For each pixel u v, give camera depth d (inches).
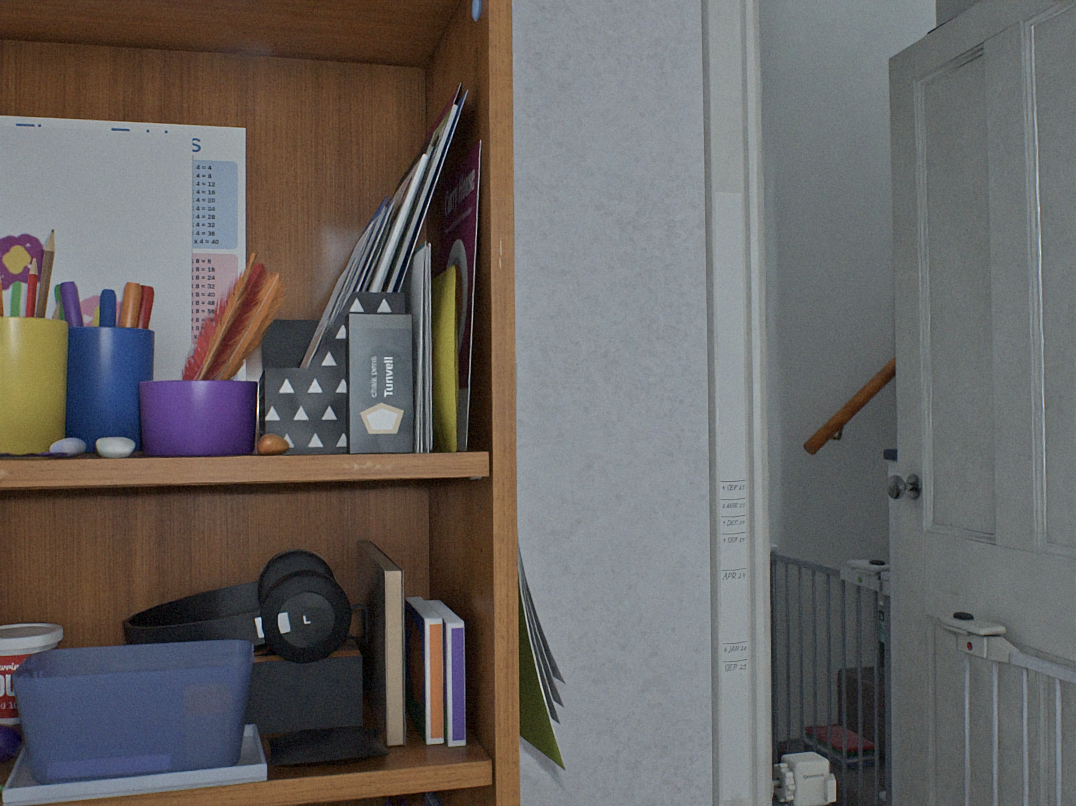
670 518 43.98
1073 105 67.93
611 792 43.01
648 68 44.22
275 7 34.62
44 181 36.85
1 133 36.65
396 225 31.16
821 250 121.57
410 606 34.50
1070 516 68.58
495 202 30.53
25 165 36.74
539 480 42.53
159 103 38.37
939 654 83.36
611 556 43.25
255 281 30.40
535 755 42.20
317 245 39.77
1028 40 71.91
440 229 38.02
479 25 31.81
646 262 43.98
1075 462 68.11
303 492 39.41
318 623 33.22
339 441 30.34
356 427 29.50
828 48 122.52
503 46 30.71
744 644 43.88
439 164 32.38
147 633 32.47
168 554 38.08
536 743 33.12
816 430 120.82
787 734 111.27
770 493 119.08
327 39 37.68
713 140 44.11
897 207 88.28
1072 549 68.16
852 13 123.50
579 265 43.20
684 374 44.30
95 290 36.90
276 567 37.72
